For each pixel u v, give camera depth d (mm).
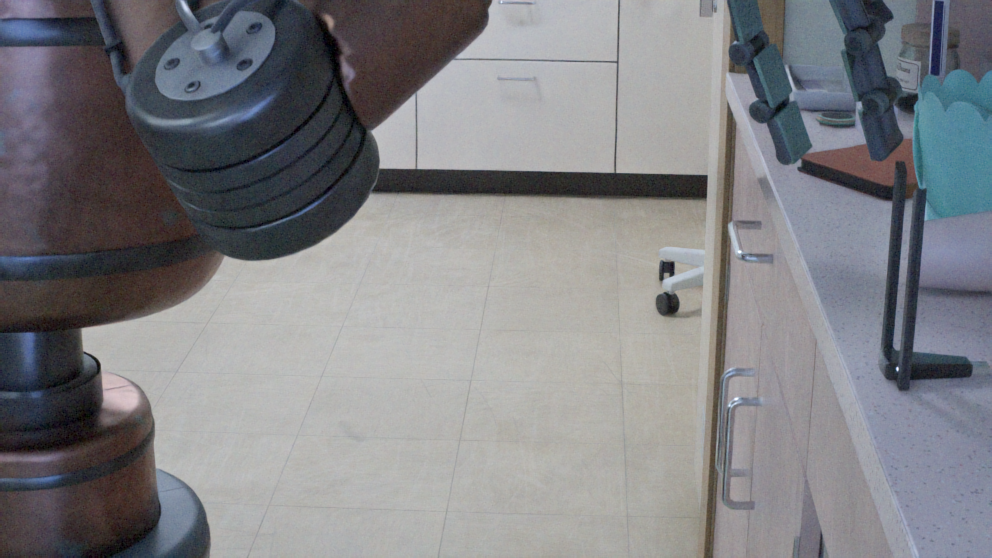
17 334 1359
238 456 3030
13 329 1238
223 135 756
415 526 2770
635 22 4521
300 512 2814
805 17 2054
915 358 1091
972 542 862
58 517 1360
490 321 3736
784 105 1051
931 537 868
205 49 773
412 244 4289
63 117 1169
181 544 1426
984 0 2016
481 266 4117
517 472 2977
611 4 4509
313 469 2981
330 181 798
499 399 3302
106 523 1389
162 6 849
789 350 1516
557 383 3385
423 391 3339
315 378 3401
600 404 3280
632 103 4594
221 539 2714
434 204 4651
